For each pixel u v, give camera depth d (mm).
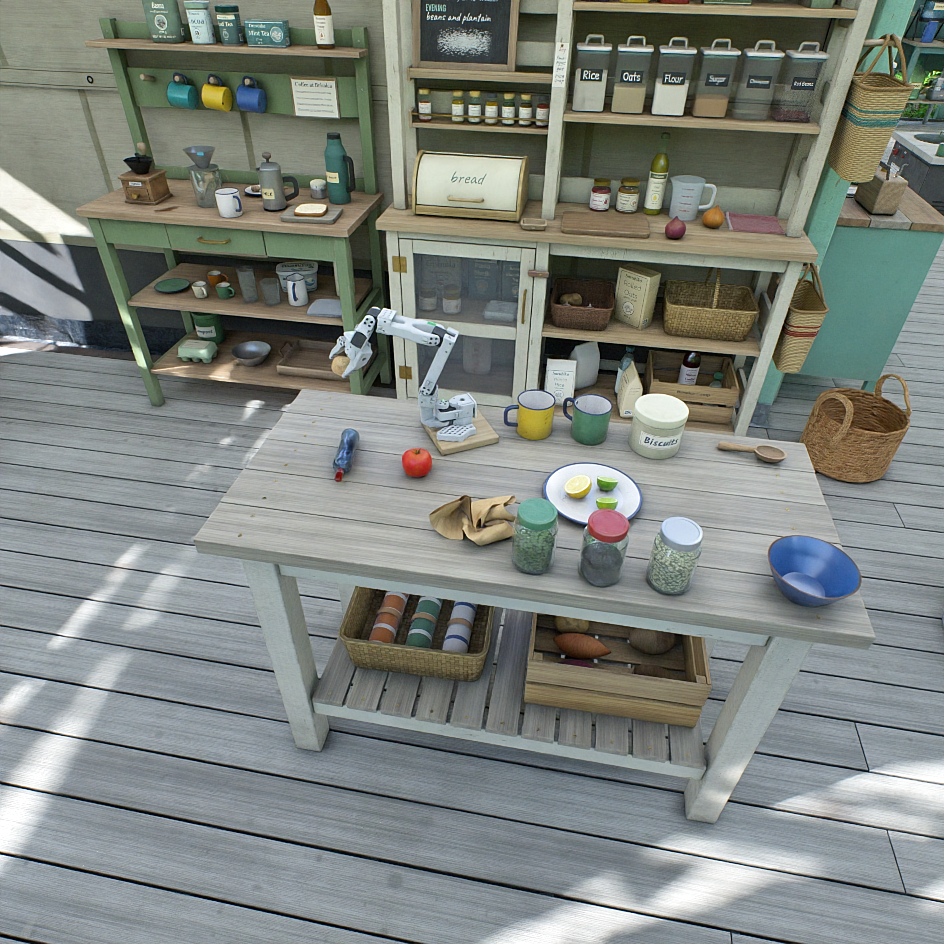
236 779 1683
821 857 1557
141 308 3292
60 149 2862
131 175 2475
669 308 2438
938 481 2673
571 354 2808
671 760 1478
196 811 1620
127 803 1632
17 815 1607
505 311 2579
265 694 1874
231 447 2787
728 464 1426
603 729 1532
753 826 1610
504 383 2916
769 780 1700
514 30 2185
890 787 1690
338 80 2440
